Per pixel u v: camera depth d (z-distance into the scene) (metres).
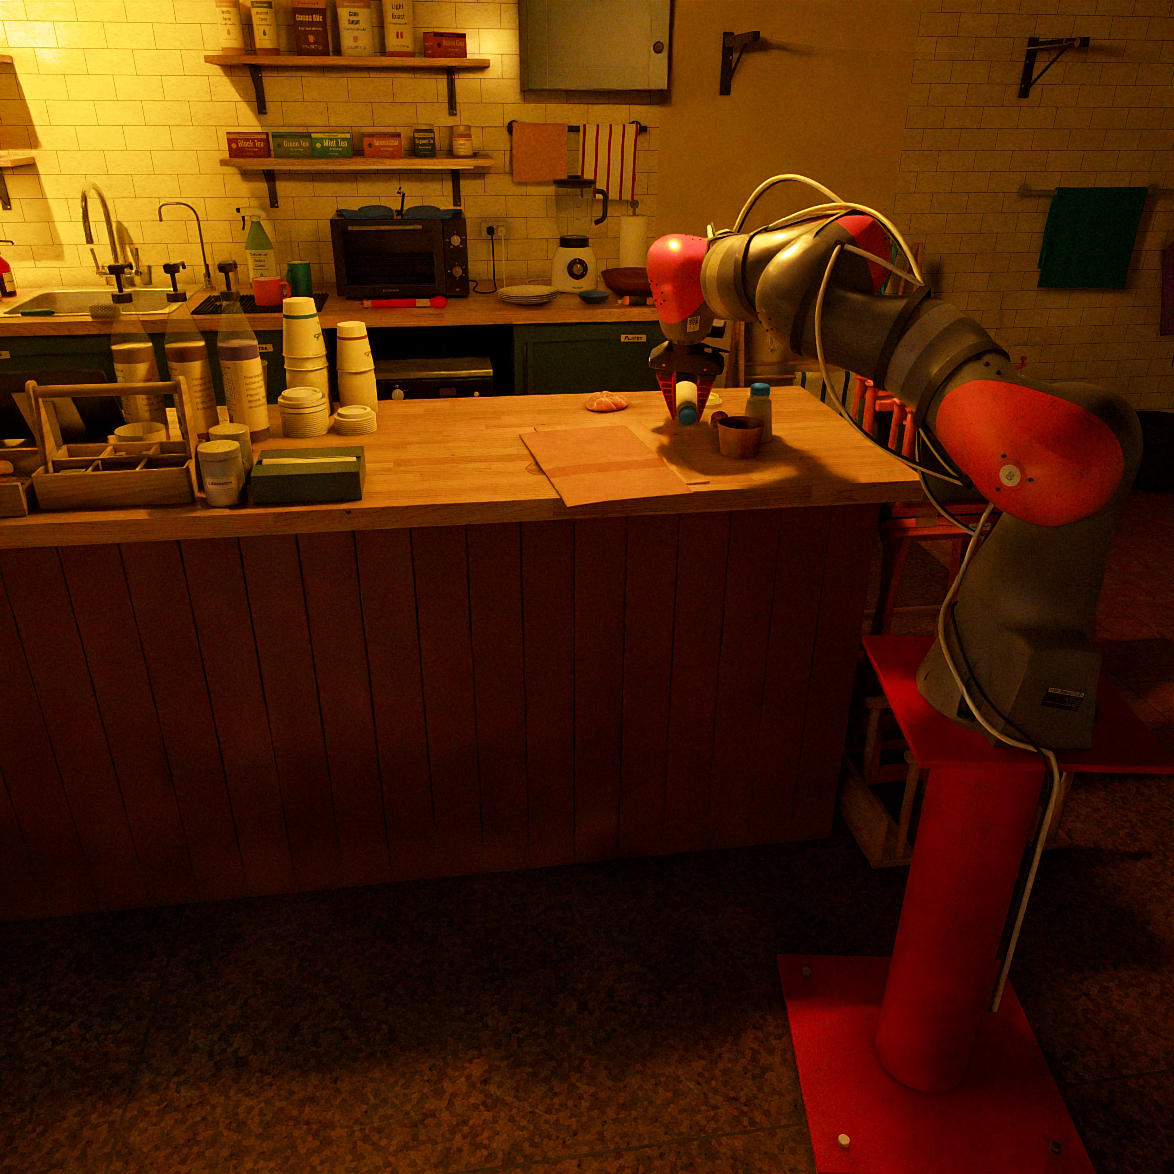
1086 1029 1.781
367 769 1.964
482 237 3.565
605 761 2.046
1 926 1.987
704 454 1.851
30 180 3.309
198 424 1.855
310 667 1.842
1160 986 1.869
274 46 3.160
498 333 3.742
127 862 1.977
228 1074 1.688
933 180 3.767
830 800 2.191
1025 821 1.402
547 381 3.263
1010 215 3.874
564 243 3.373
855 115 3.618
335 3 3.216
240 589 1.751
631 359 3.273
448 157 3.359
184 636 1.775
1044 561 1.245
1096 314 4.118
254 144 3.240
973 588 1.290
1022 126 3.727
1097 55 3.653
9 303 3.163
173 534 1.569
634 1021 1.790
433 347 3.533
